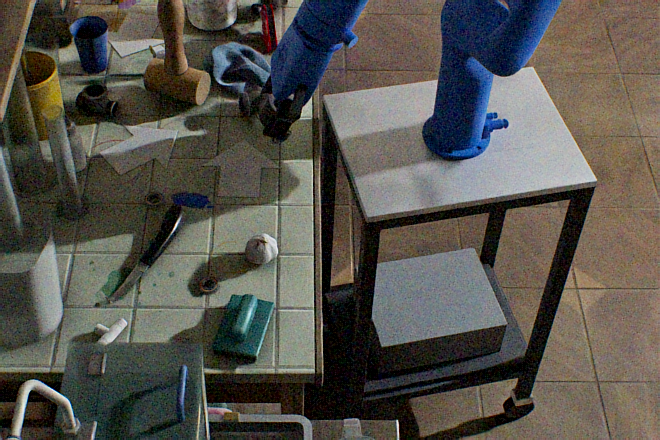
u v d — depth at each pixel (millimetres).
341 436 1555
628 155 3125
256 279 1669
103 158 1838
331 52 1436
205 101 1943
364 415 2510
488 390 2566
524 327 2696
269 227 1742
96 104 1878
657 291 2786
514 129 2009
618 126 3208
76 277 1661
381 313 2308
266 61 1989
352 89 3286
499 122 1969
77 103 1899
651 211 2977
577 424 2510
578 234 2031
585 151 3131
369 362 2344
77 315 1612
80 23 1957
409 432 2483
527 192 1902
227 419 1533
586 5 3609
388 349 2261
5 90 1304
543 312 2211
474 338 2308
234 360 1566
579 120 3221
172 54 1854
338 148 2002
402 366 2323
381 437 1556
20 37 1373
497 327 2298
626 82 3345
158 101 1939
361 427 1566
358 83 3306
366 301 2029
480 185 1908
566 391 2571
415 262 2407
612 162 3103
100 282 1656
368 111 2031
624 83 3342
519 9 1664
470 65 1820
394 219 1873
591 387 2580
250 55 1994
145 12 2113
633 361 2635
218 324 1609
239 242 1719
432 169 1932
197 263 1687
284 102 1482
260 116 1547
